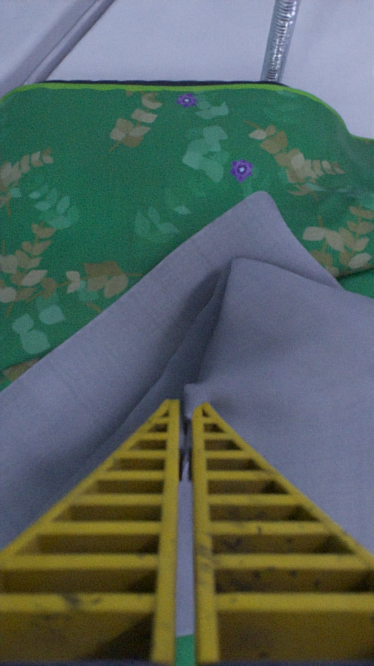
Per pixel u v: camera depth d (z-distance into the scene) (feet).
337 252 0.731
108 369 0.697
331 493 0.602
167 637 0.250
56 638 0.273
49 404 0.686
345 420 0.574
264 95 0.847
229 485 0.380
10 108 0.841
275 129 0.812
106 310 0.685
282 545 0.326
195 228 0.750
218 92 0.850
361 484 0.609
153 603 0.271
